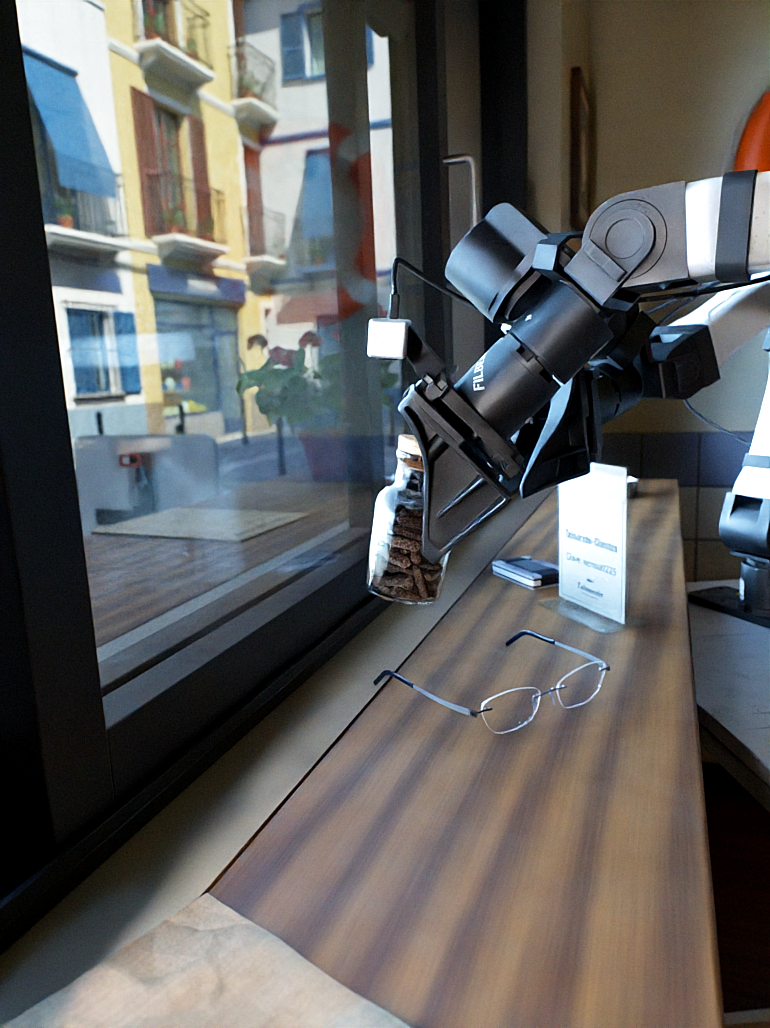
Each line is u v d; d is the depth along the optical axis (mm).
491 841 412
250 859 405
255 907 369
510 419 536
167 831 433
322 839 420
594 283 486
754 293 816
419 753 508
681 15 1891
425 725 547
